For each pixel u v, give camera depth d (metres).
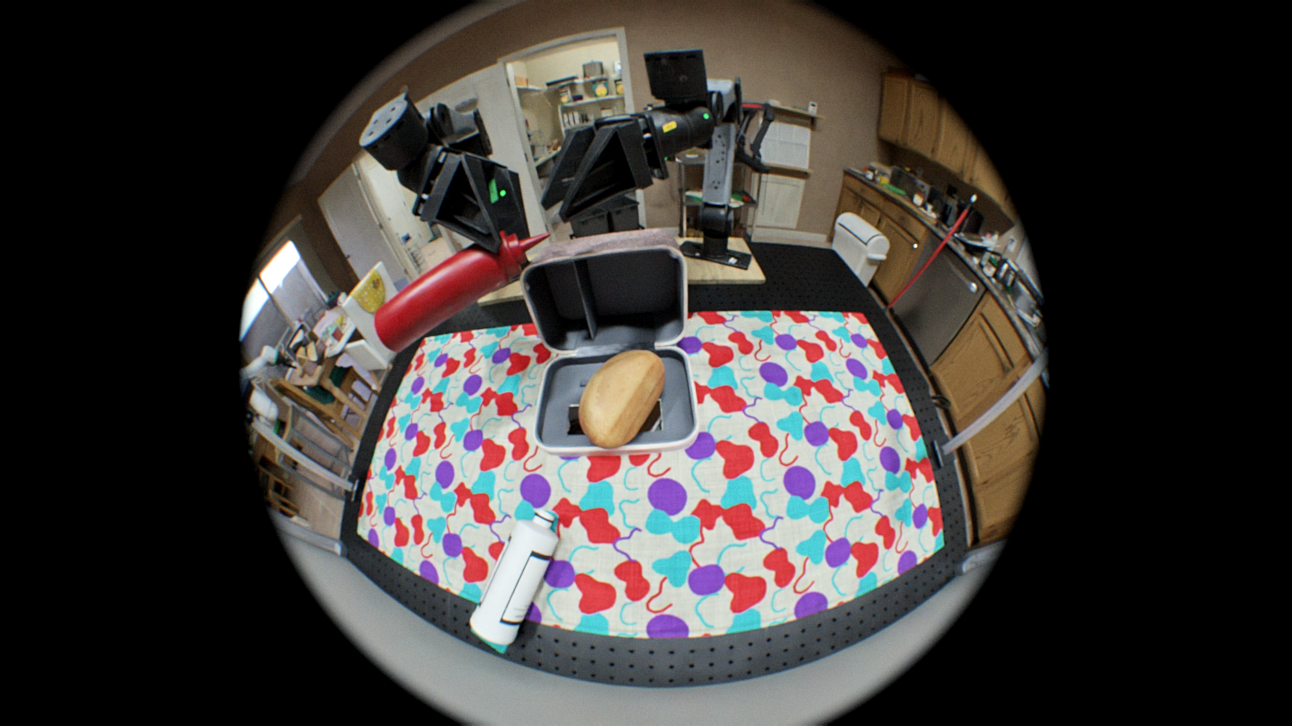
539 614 0.238
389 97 0.744
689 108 0.196
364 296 0.796
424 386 0.494
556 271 0.461
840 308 0.529
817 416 0.381
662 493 0.342
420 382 0.503
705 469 0.356
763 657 0.176
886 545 0.229
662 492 0.342
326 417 0.983
